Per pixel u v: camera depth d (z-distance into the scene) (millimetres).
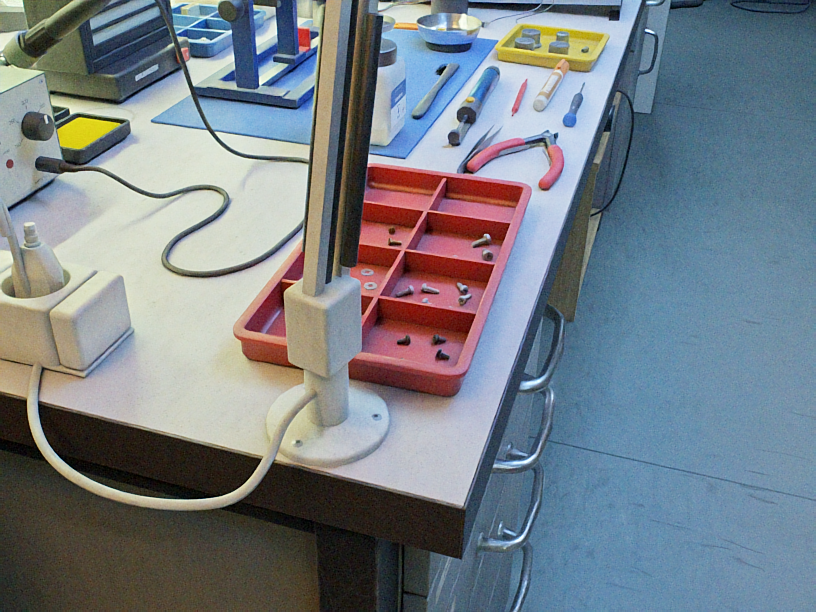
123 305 538
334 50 379
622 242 2320
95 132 799
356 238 418
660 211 2480
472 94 887
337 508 460
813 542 1449
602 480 1564
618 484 1556
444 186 711
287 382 514
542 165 787
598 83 982
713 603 1342
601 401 1753
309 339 434
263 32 1134
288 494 467
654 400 1759
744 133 2998
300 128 845
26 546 678
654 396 1770
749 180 2669
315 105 406
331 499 458
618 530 1464
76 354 504
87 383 510
